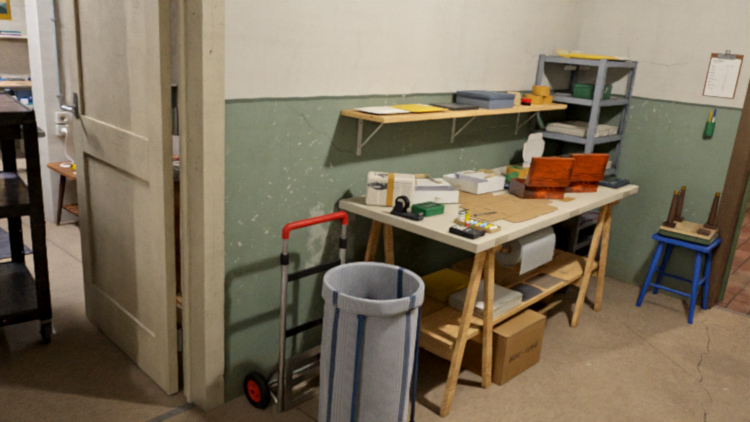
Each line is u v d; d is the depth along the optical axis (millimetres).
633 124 3788
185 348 2363
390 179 2490
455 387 2423
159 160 2163
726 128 3446
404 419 2152
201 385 2324
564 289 3720
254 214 2286
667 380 2813
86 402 2346
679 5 3507
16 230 3104
